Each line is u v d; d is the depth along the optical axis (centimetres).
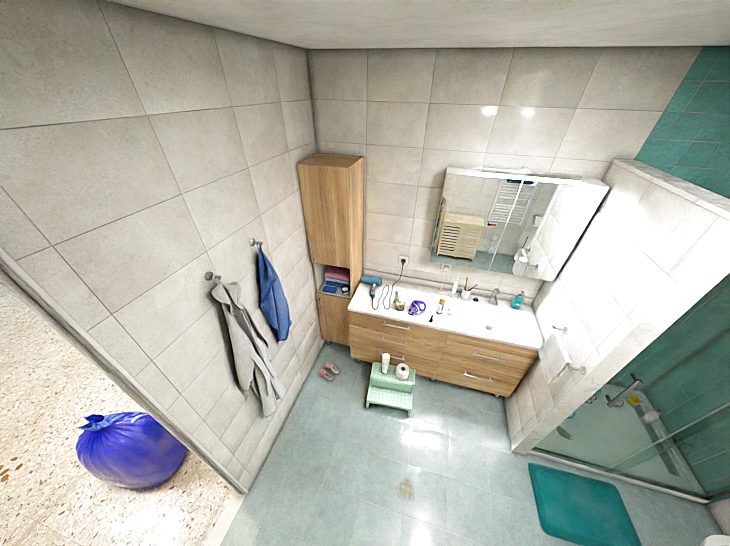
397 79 152.4
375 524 170.1
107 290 77.7
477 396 241.1
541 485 186.8
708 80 121.0
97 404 229.5
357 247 212.8
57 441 205.7
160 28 78.9
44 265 63.8
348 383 249.5
